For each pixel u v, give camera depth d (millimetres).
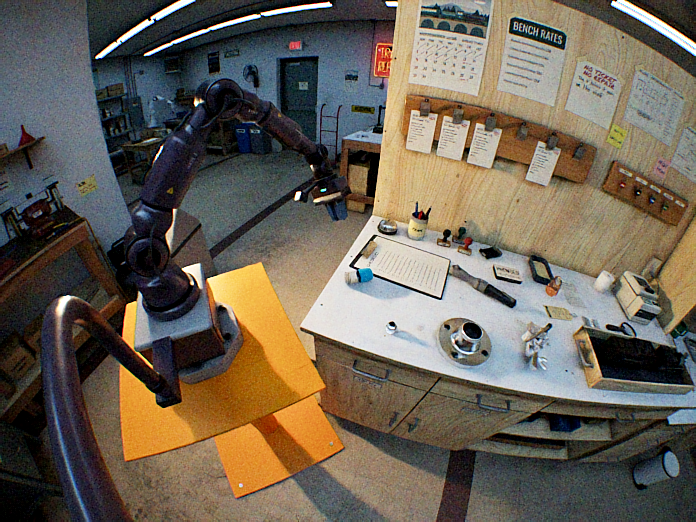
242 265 2072
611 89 466
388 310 662
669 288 575
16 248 638
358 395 808
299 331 1589
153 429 340
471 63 631
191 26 2637
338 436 1060
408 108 779
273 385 483
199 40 3644
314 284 1968
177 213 1207
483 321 642
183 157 321
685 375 337
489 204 885
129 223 1695
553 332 603
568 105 573
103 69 2827
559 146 647
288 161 4630
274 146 5190
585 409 466
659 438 433
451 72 673
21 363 578
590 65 461
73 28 606
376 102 3981
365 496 814
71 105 880
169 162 308
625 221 664
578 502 596
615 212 671
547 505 645
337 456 973
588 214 731
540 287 773
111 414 850
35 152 741
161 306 378
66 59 684
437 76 696
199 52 4264
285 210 2947
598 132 568
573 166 658
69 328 100
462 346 537
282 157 4857
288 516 701
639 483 503
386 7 2261
